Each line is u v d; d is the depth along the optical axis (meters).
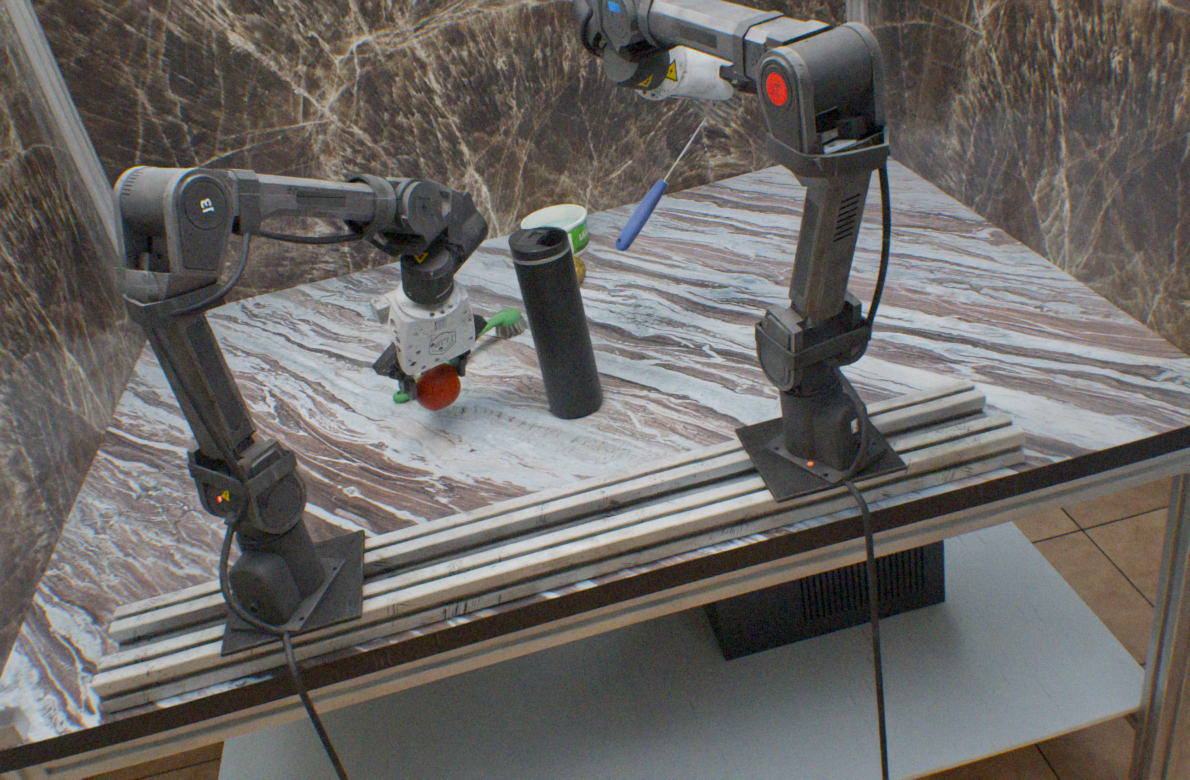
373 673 1.038
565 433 1.272
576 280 1.221
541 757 1.484
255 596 0.974
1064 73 1.259
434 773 1.498
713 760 1.424
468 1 1.678
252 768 1.574
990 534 1.696
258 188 0.905
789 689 1.502
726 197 1.834
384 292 1.764
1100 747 1.583
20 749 0.991
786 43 0.819
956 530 1.087
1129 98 1.147
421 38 1.693
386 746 1.559
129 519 1.298
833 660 1.533
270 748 1.601
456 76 1.732
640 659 1.606
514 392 1.384
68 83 1.630
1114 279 1.269
